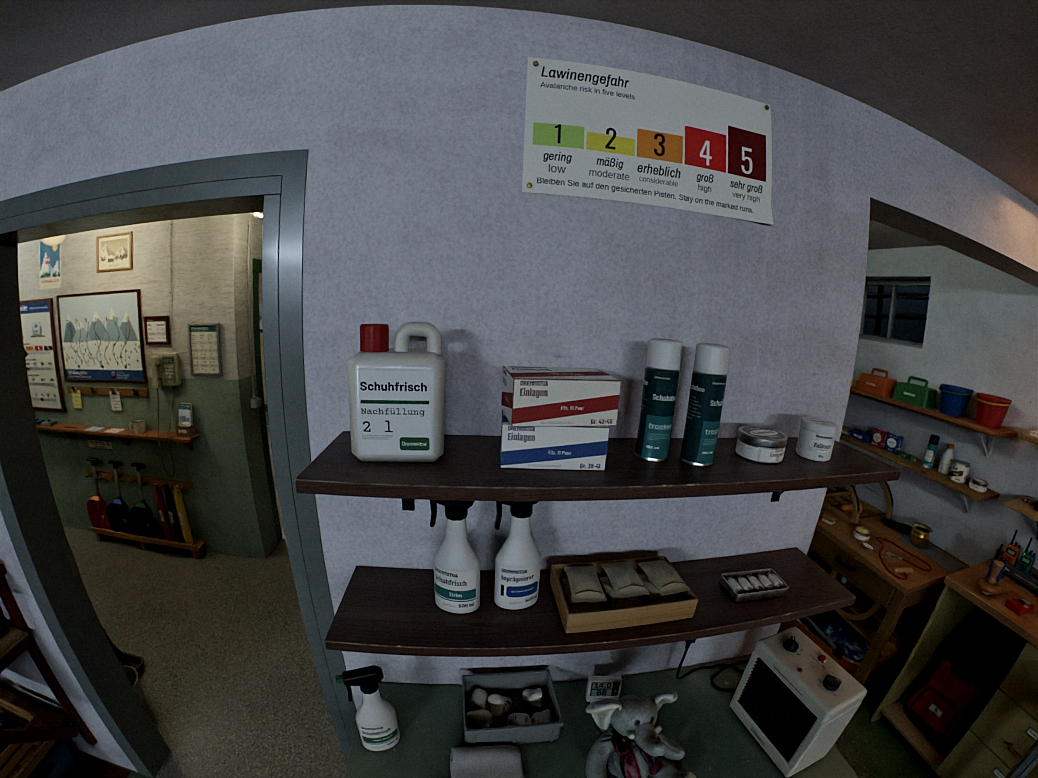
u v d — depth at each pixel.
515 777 0.646
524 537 0.688
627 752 0.638
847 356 0.801
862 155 0.698
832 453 0.721
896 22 0.403
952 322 1.526
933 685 1.171
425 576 0.782
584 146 0.654
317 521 0.761
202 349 2.164
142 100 0.537
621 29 0.608
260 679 1.583
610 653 0.917
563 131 0.645
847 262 0.751
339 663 0.850
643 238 0.703
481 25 0.587
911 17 0.378
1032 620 0.809
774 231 0.721
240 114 0.577
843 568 1.637
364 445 0.578
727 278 0.734
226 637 1.785
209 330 2.145
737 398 0.792
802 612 0.675
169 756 1.063
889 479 0.626
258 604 2.088
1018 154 0.589
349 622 0.630
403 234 0.663
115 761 0.926
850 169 0.704
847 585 1.927
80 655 0.812
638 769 0.614
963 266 1.434
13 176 0.513
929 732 1.089
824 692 0.589
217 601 2.031
